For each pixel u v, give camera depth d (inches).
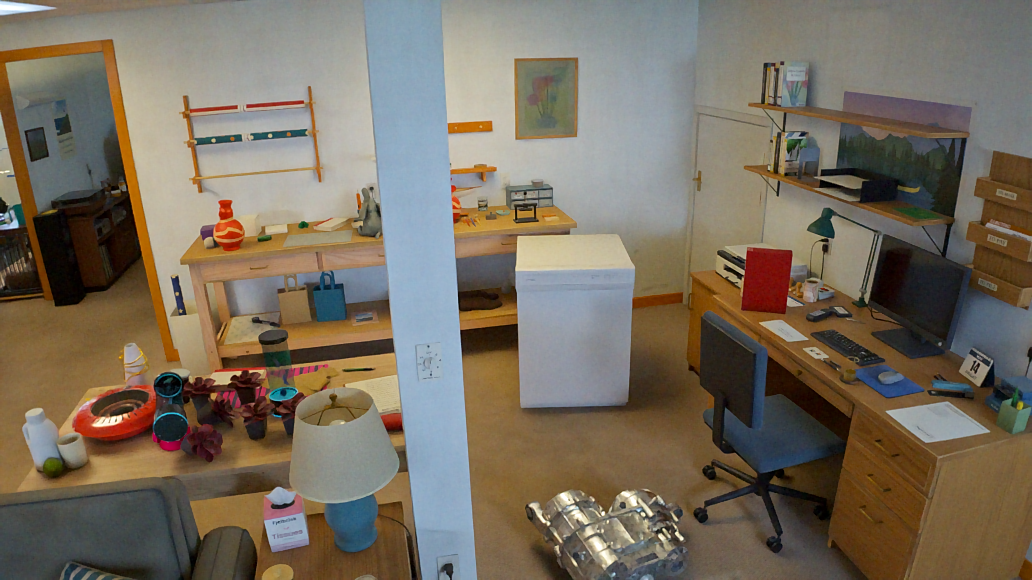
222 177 160.34
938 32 101.09
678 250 201.88
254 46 155.30
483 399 154.62
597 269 133.93
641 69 179.46
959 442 81.35
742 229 169.58
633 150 187.25
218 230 146.84
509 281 184.43
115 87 150.32
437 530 80.36
